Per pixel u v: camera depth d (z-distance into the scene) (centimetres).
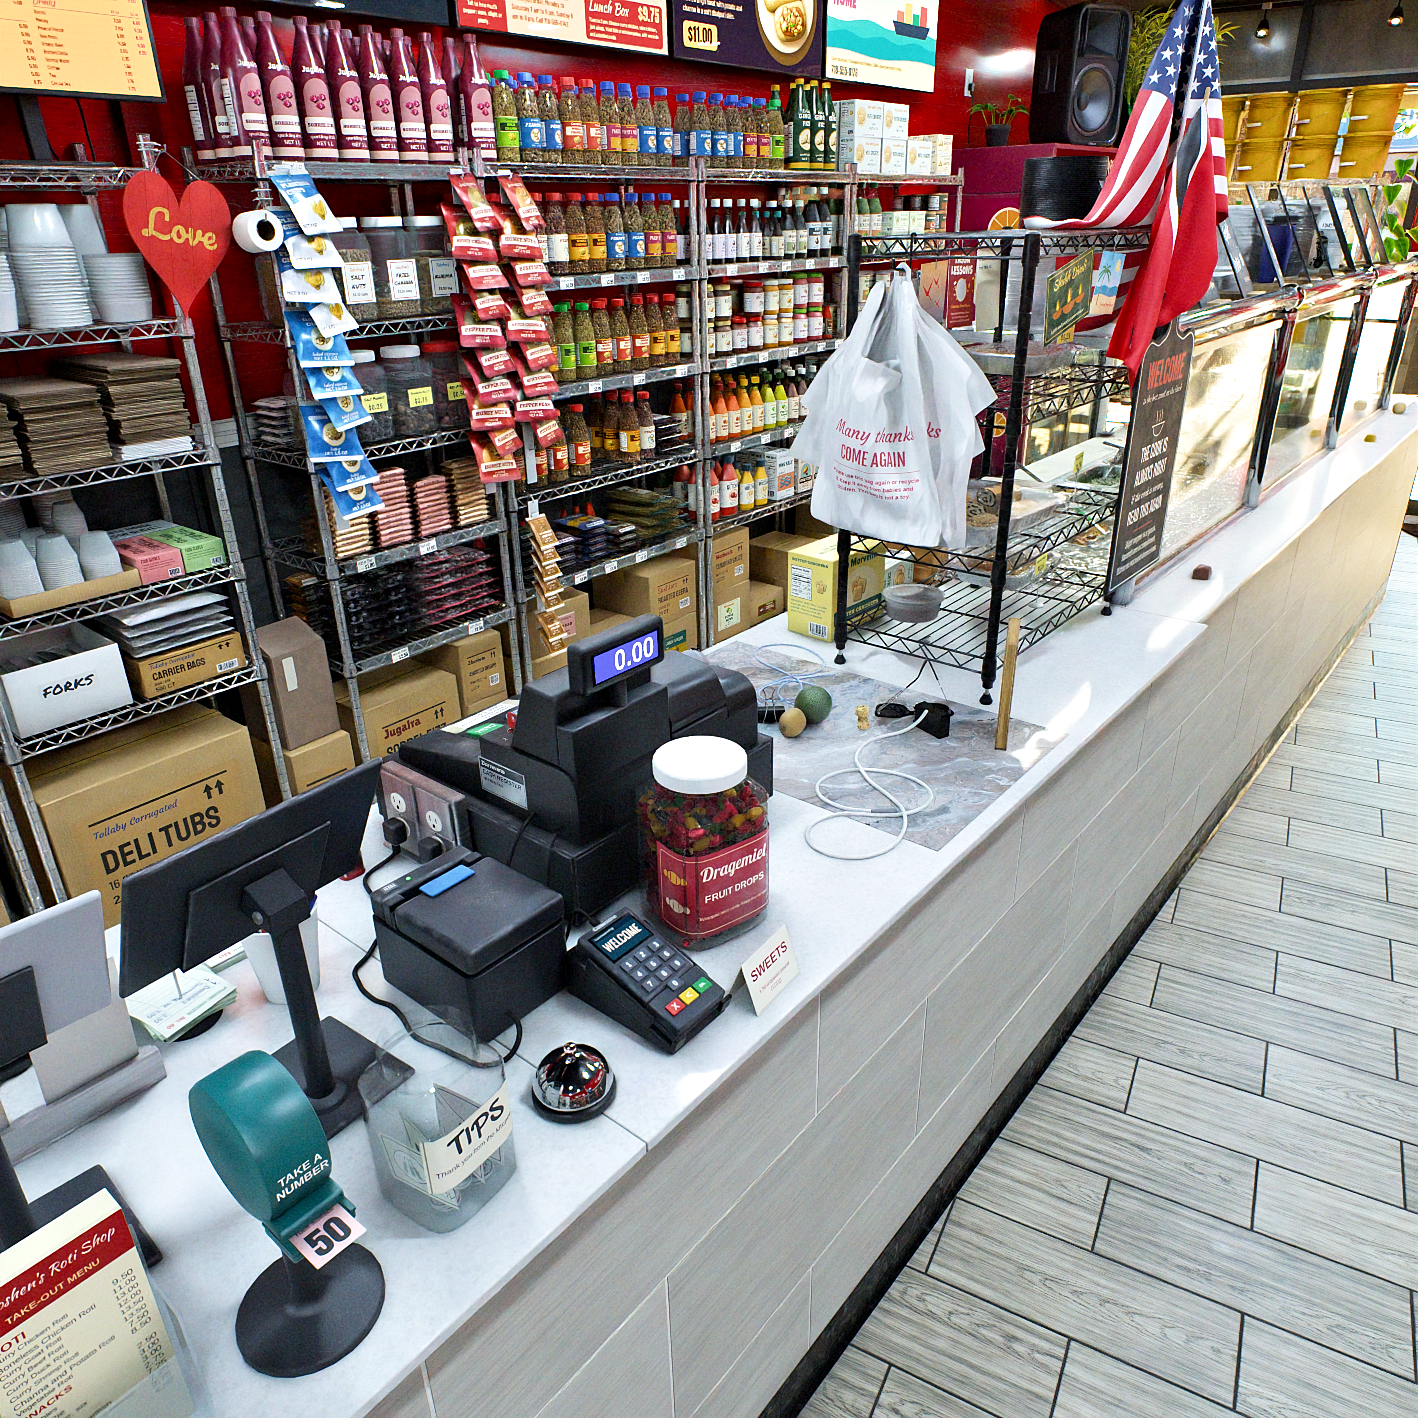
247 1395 79.3
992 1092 209.1
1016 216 497.3
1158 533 228.9
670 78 367.1
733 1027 114.3
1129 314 198.0
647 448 359.5
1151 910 279.6
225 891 91.9
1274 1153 209.6
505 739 133.3
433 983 113.2
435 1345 83.4
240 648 261.7
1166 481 223.8
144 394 229.6
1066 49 495.1
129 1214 92.8
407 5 278.5
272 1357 81.0
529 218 281.8
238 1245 91.0
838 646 204.5
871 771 165.9
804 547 218.2
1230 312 237.4
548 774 127.3
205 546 249.2
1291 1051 234.8
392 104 261.1
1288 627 331.8
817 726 180.9
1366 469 347.8
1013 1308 181.1
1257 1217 196.4
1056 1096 224.2
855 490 179.7
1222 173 196.7
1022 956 201.3
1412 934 271.4
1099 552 268.2
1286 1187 202.3
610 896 133.5
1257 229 347.8
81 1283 68.4
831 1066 145.1
